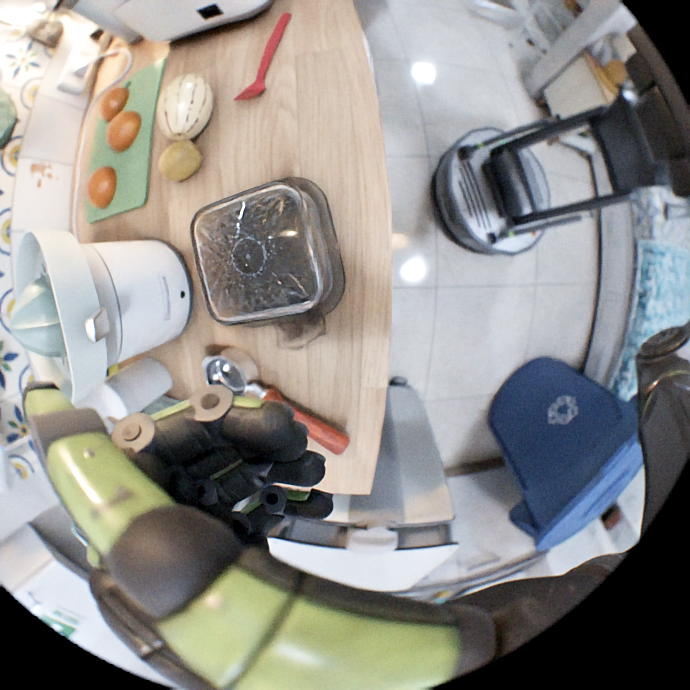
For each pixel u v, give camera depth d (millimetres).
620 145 151
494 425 906
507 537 418
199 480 63
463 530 592
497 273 926
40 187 279
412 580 283
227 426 56
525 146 509
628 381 358
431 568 263
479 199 701
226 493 64
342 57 219
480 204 702
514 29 573
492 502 681
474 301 971
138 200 300
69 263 132
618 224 503
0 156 164
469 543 499
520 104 736
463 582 292
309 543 318
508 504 612
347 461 288
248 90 242
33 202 269
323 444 253
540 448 496
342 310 263
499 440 804
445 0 668
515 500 611
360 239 249
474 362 1000
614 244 555
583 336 790
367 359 263
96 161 320
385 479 409
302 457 72
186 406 59
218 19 201
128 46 289
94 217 332
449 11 693
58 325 140
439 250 986
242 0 170
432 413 1079
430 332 1040
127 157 299
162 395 350
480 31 677
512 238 684
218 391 65
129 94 287
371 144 231
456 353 1019
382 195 237
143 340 222
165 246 282
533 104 705
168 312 250
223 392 65
